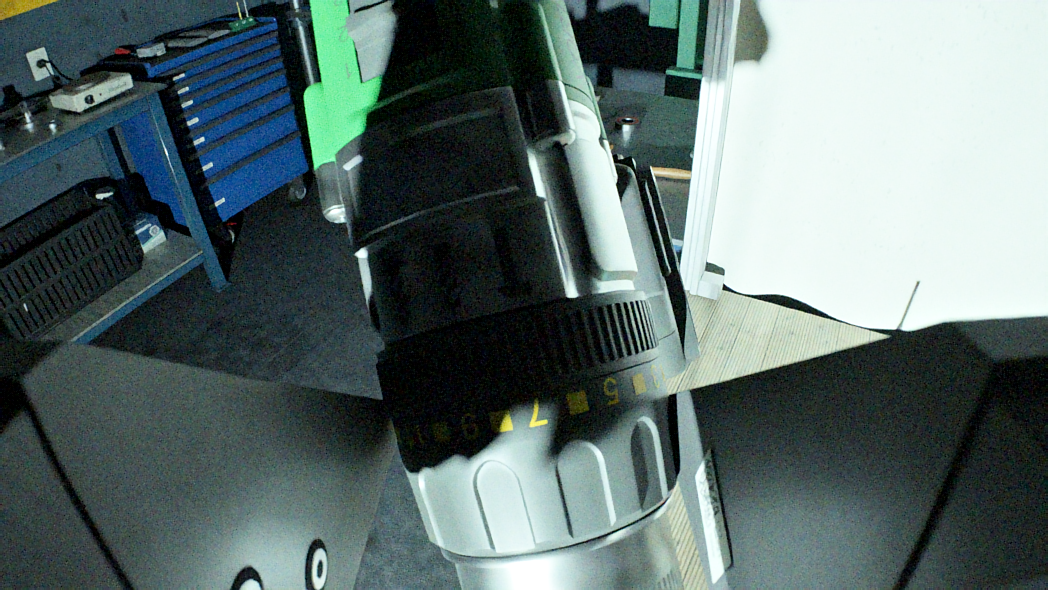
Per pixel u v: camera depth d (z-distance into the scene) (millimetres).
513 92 99
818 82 656
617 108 1507
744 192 782
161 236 2393
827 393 51
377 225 102
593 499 96
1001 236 642
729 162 780
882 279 733
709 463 89
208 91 2314
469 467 97
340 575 87
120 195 2482
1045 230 608
